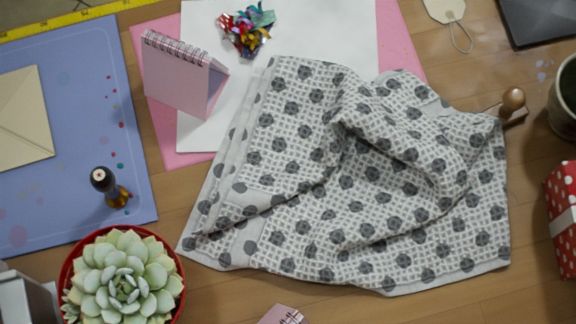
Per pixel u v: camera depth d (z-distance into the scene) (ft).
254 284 2.882
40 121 3.019
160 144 3.015
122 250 2.561
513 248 2.908
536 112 3.040
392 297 2.867
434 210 2.869
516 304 2.857
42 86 3.066
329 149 2.848
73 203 2.948
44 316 2.686
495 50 3.106
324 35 3.108
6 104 3.038
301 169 2.921
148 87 2.993
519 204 2.950
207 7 3.142
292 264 2.843
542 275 2.882
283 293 2.874
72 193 2.958
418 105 2.998
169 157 3.002
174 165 2.994
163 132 3.026
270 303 2.865
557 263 2.893
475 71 3.083
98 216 2.935
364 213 2.868
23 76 3.067
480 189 2.931
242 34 3.038
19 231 2.922
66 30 3.126
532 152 3.000
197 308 2.861
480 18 3.141
